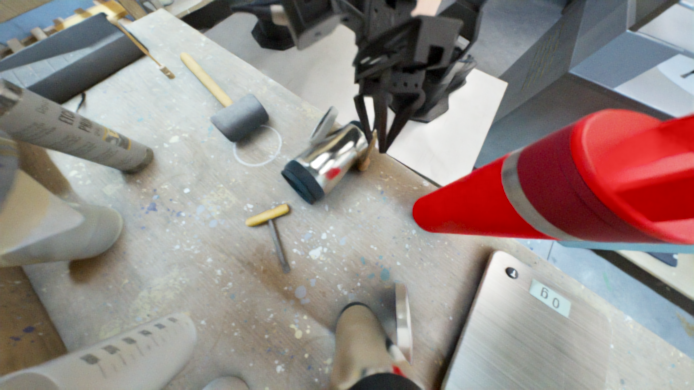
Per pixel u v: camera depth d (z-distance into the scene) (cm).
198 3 107.3
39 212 9.8
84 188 28.0
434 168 37.9
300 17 11.9
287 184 28.5
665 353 20.8
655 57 44.3
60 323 21.6
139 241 25.2
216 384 18.6
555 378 18.7
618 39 45.6
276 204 27.3
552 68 65.5
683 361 20.5
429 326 21.9
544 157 9.4
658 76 55.2
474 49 176.6
